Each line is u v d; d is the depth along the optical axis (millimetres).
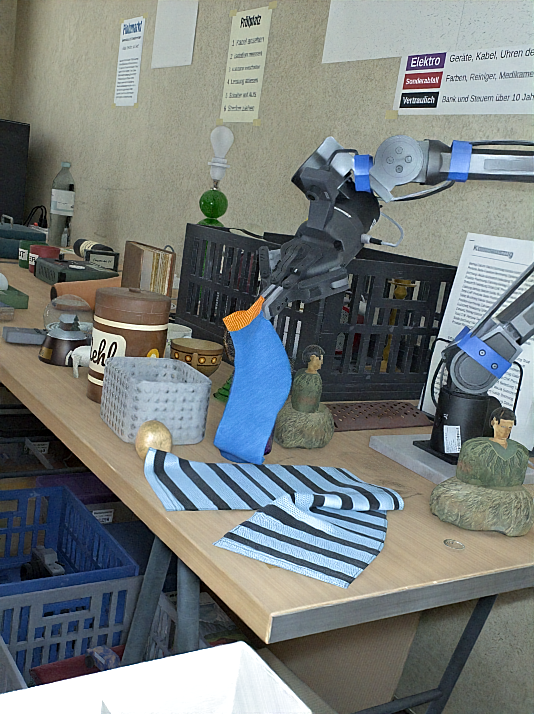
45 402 1089
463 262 1304
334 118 1941
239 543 736
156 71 2753
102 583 1680
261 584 672
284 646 1863
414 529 838
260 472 931
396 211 1757
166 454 898
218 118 2402
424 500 928
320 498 827
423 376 1424
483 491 848
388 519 854
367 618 686
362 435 1155
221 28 2392
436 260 1656
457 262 1608
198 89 2506
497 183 1528
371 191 1056
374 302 1321
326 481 934
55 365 1295
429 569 748
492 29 1540
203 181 2474
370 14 1833
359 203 999
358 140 1866
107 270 2137
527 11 1474
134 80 2899
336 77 1937
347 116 1900
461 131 1604
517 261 1218
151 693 373
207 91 2459
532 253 1198
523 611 1469
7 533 2100
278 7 2145
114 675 359
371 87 1831
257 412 938
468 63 1591
